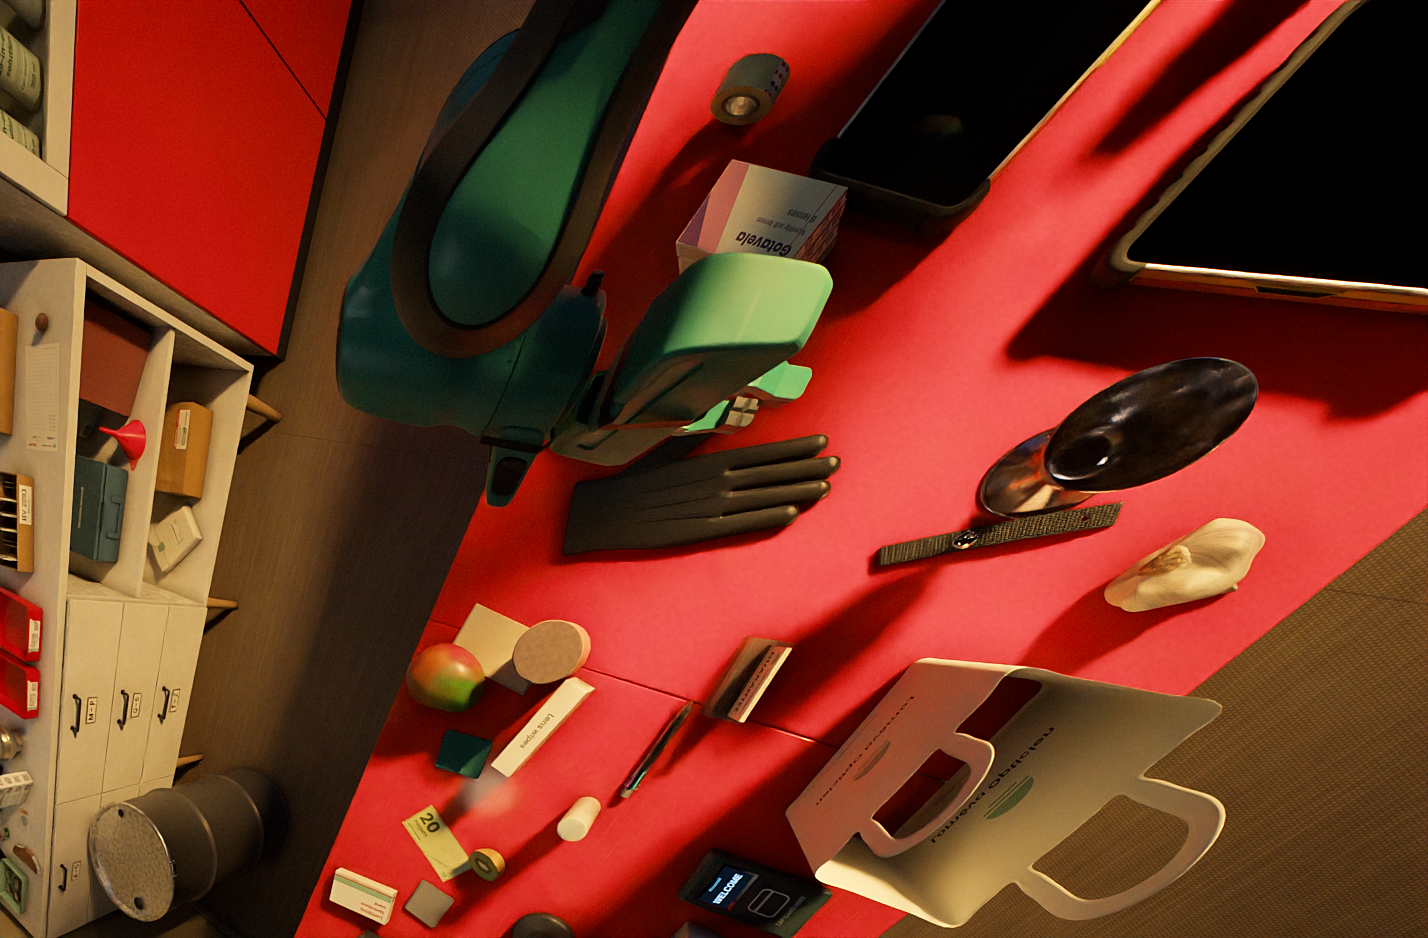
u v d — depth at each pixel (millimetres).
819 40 497
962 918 440
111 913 2637
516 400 385
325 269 1593
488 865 879
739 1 518
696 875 710
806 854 527
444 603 845
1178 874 307
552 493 718
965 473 511
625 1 215
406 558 1676
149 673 1875
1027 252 461
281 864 2388
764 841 679
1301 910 903
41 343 1255
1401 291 364
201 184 1252
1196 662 464
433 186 266
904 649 564
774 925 679
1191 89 403
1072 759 430
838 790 548
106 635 1655
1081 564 486
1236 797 912
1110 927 1031
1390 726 817
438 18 1281
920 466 526
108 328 1306
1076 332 457
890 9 470
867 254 512
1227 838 928
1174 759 939
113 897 2068
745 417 398
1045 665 512
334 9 1266
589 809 737
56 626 1534
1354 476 404
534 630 692
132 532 1629
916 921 1192
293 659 2046
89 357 1329
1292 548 426
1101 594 484
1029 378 477
